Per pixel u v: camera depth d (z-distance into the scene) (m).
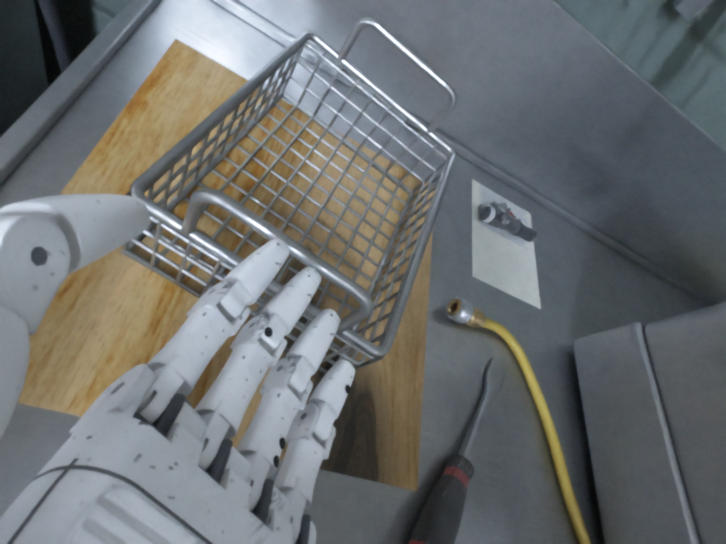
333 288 0.394
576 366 0.518
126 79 0.379
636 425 0.430
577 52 0.476
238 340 0.143
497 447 0.417
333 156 0.463
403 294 0.318
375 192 0.471
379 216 0.469
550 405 0.484
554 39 0.468
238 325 0.135
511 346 0.483
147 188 0.263
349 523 0.314
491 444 0.415
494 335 0.486
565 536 0.413
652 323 0.460
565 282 0.615
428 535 0.313
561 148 0.589
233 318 0.137
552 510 0.419
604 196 0.653
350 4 0.469
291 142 0.437
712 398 0.383
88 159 0.327
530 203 0.663
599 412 0.469
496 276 0.536
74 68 0.344
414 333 0.422
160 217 0.247
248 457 0.123
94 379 0.268
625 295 0.692
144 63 0.397
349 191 0.456
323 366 0.354
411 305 0.436
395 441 0.359
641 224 0.693
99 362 0.274
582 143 0.577
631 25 0.468
